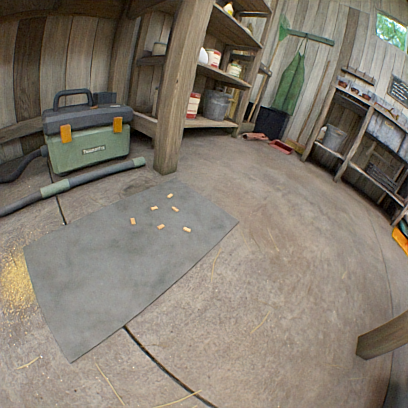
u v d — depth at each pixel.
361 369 0.149
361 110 0.970
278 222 0.569
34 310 0.172
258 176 0.851
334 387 0.135
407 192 0.939
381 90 0.885
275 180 0.871
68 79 0.521
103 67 0.618
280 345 0.239
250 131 1.817
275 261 0.422
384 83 0.813
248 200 0.638
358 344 0.208
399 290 0.359
